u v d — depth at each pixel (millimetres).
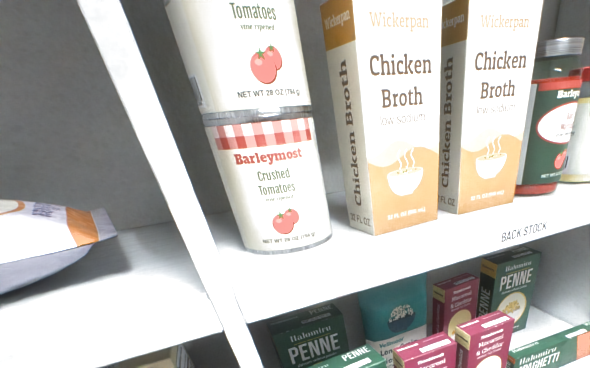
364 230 398
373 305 602
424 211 404
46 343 241
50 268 297
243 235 362
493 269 714
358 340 826
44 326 260
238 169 311
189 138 485
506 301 774
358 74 297
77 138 433
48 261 291
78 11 383
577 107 471
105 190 471
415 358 496
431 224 406
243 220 345
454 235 366
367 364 456
